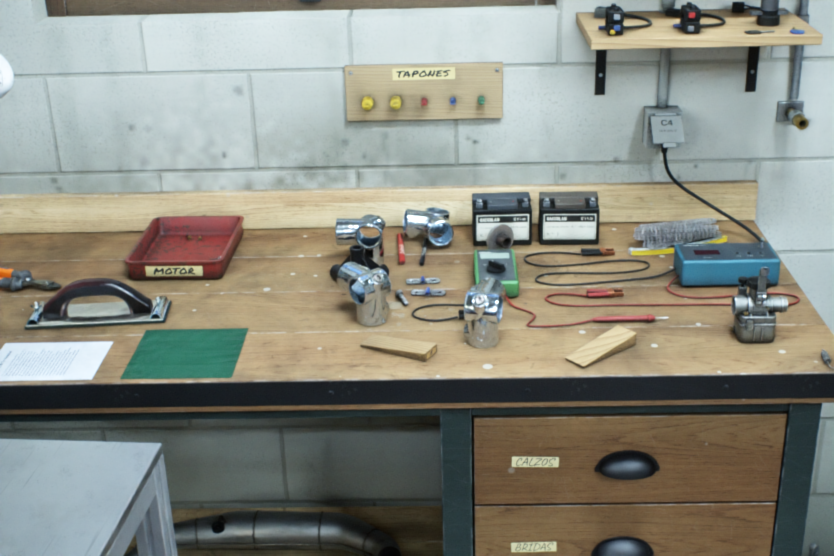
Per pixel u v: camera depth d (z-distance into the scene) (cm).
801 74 217.7
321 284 205.0
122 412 175.7
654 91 219.5
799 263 233.8
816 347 177.9
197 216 227.0
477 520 187.6
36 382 174.2
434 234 225.7
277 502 260.3
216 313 195.0
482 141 224.2
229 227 227.3
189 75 219.7
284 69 219.0
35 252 222.6
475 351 179.7
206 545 240.8
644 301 194.9
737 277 198.0
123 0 221.2
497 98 219.4
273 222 229.9
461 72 217.4
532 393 172.6
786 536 187.9
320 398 173.6
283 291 202.7
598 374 171.9
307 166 227.0
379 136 224.1
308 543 239.7
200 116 223.1
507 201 217.2
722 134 222.8
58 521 134.9
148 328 190.4
